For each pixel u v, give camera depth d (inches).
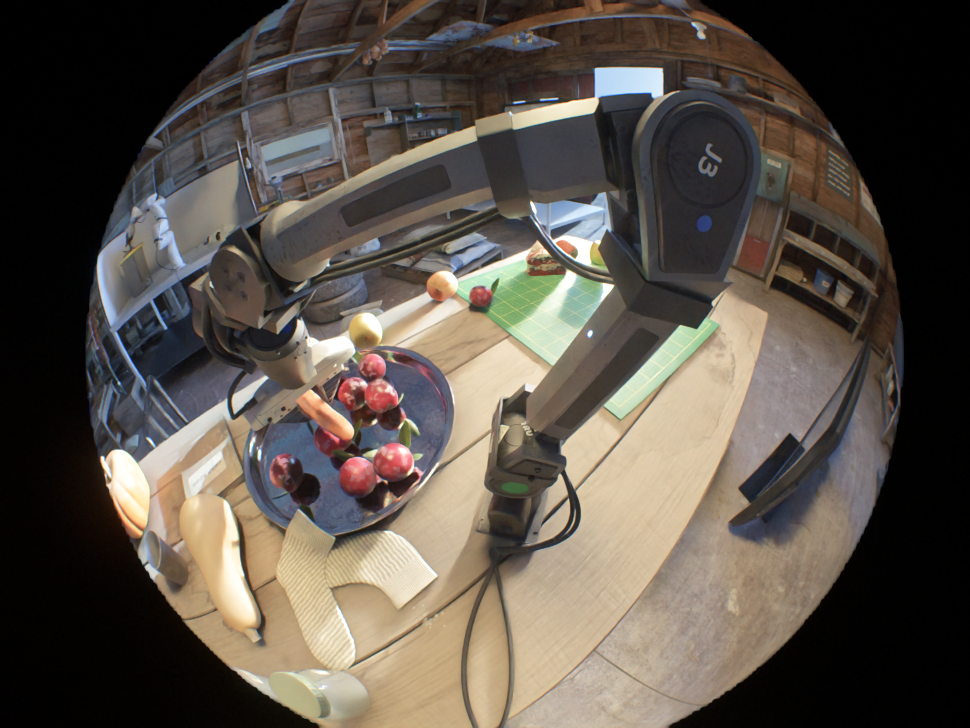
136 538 8.47
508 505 11.93
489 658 9.04
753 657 15.83
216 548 9.48
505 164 4.60
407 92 134.81
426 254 105.74
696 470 15.04
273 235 5.75
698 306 5.53
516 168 4.63
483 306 28.87
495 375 22.48
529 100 141.92
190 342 72.71
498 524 12.78
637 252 6.55
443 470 16.72
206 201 79.49
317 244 5.90
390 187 5.05
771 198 76.38
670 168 3.72
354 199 5.22
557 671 8.32
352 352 14.23
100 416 34.63
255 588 10.41
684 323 5.83
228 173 80.91
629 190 4.56
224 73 51.01
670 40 68.95
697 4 37.32
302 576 11.20
